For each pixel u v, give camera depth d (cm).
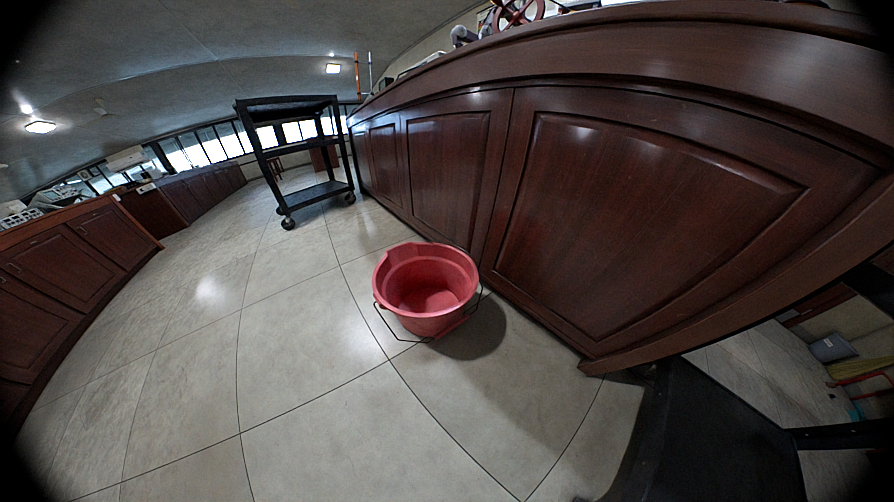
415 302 64.8
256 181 338.8
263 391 27.7
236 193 241.5
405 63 230.3
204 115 152.4
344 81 288.8
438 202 66.8
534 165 31.7
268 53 108.2
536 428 28.4
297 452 17.6
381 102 59.2
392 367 43.8
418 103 46.1
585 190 26.1
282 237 97.5
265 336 42.7
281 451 16.4
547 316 48.0
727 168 7.3
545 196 33.5
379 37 151.6
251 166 342.4
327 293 64.5
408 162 70.5
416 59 207.4
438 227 75.9
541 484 15.7
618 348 30.2
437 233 79.4
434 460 22.5
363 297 65.1
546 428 28.0
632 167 17.8
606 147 19.5
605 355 33.7
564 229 33.4
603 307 31.5
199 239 90.1
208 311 42.2
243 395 24.2
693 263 14.5
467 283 52.0
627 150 17.2
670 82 7.4
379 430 27.7
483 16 96.6
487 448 25.1
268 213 133.9
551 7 56.6
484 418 32.1
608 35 8.1
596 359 36.1
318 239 96.9
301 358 40.2
